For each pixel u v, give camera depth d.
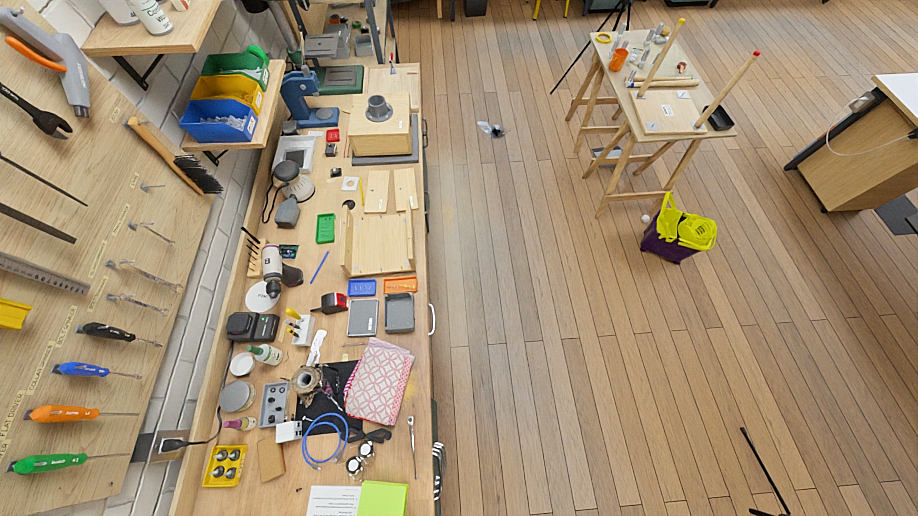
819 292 2.159
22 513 0.568
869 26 3.517
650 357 1.971
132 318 0.787
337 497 0.924
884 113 2.047
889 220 2.409
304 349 1.107
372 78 1.709
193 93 1.005
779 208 2.458
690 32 3.460
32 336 0.597
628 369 1.940
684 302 2.126
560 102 2.972
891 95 1.925
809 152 2.432
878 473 1.711
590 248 2.302
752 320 2.074
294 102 1.467
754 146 2.737
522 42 3.376
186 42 0.749
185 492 0.889
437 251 2.289
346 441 0.971
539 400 1.863
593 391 1.885
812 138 2.780
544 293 2.152
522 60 3.243
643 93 1.859
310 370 1.003
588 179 2.577
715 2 3.616
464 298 2.135
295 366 1.083
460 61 3.234
